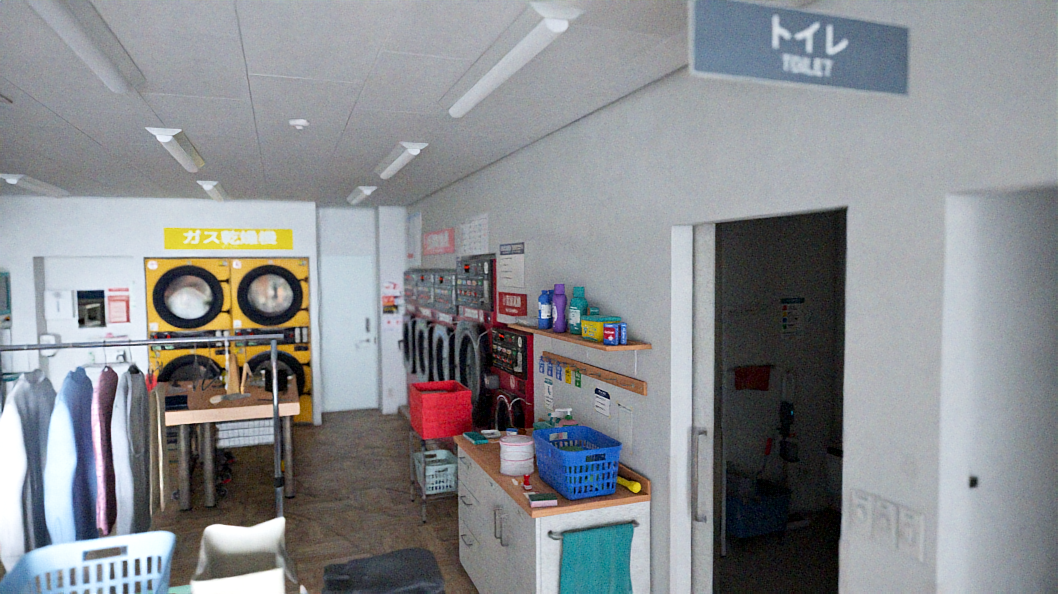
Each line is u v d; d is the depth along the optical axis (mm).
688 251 2746
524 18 2049
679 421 2772
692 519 2829
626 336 3094
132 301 7482
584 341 3013
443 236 6463
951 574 1660
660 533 2860
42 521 2701
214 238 7422
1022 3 1419
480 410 5039
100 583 1931
